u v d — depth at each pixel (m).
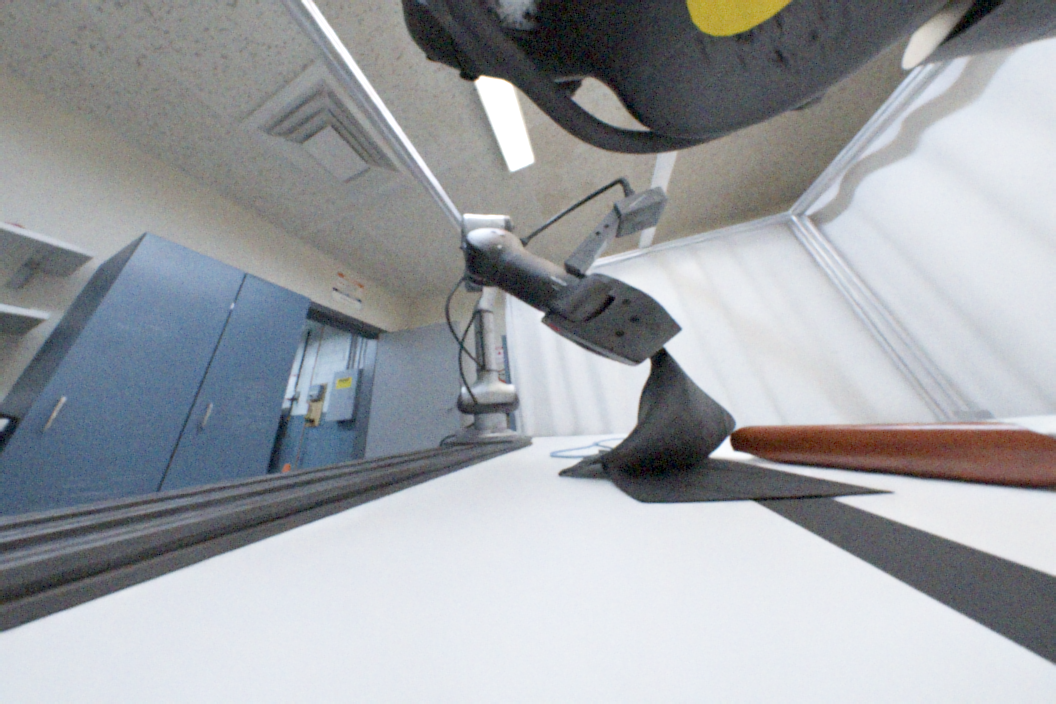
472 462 0.299
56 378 0.730
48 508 0.678
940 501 0.115
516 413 0.882
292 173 1.484
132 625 0.065
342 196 1.622
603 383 0.848
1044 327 0.430
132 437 0.823
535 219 1.916
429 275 2.538
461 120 1.274
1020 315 0.449
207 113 1.191
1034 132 0.409
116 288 0.863
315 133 1.288
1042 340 0.433
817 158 1.570
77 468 0.727
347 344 3.282
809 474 0.175
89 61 1.011
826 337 0.703
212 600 0.073
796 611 0.057
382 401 2.207
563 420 0.872
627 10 0.056
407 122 1.269
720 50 0.055
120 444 0.800
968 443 0.134
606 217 0.255
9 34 0.935
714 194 1.787
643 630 0.054
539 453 0.387
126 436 0.813
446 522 0.123
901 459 0.154
